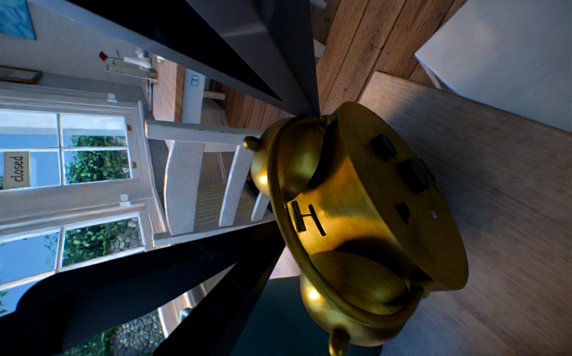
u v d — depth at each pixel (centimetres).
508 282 11.7
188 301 81.2
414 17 68.7
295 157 7.5
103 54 87.9
